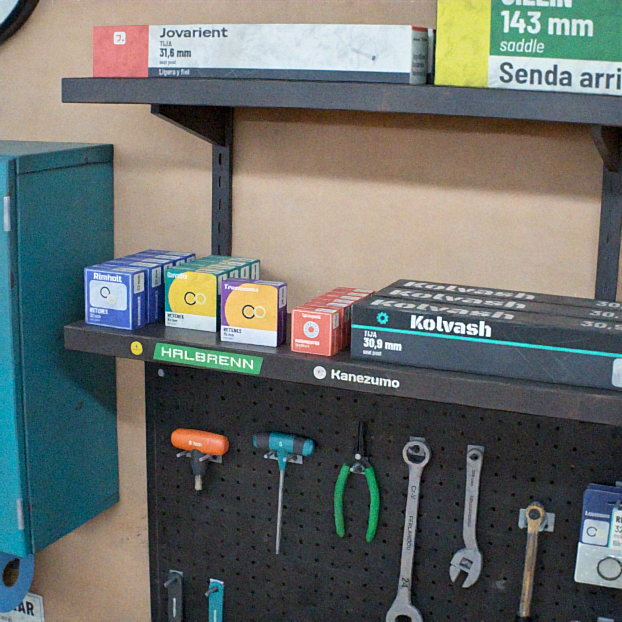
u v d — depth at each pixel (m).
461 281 1.427
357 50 1.205
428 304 1.285
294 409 1.538
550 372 1.202
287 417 1.545
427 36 1.221
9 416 1.446
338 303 1.341
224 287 1.343
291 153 1.485
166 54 1.308
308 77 1.237
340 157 1.459
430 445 1.468
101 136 1.597
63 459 1.555
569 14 1.115
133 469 1.693
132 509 1.709
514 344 1.211
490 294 1.350
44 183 1.443
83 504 1.615
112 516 1.728
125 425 1.682
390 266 1.462
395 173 1.433
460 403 1.225
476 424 1.436
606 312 1.264
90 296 1.417
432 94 1.167
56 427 1.531
